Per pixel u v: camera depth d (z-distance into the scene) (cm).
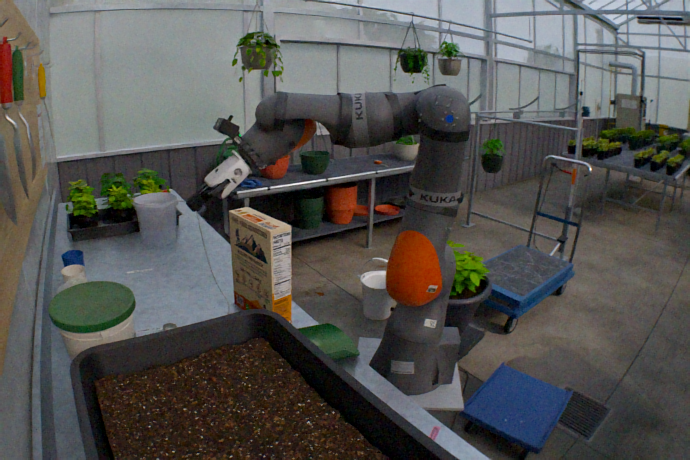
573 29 635.2
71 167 293.9
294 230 350.2
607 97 779.9
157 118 322.9
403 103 96.2
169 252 159.7
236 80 348.4
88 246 162.9
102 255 154.6
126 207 181.4
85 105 292.7
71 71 281.7
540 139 614.1
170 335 73.3
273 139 98.7
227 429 56.3
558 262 249.6
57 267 141.4
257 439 54.0
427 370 102.8
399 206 400.4
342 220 359.5
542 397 145.9
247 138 99.7
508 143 561.9
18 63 81.6
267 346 78.3
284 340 76.7
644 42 704.6
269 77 357.0
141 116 316.3
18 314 74.1
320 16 373.6
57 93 279.9
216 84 340.8
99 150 305.2
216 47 333.6
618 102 732.4
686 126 641.7
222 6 323.1
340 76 406.4
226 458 50.1
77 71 284.0
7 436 42.5
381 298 245.9
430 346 102.4
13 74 81.7
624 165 349.0
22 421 52.5
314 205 344.1
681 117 650.8
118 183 217.6
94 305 78.5
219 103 345.6
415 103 96.0
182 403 61.9
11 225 76.9
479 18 485.0
